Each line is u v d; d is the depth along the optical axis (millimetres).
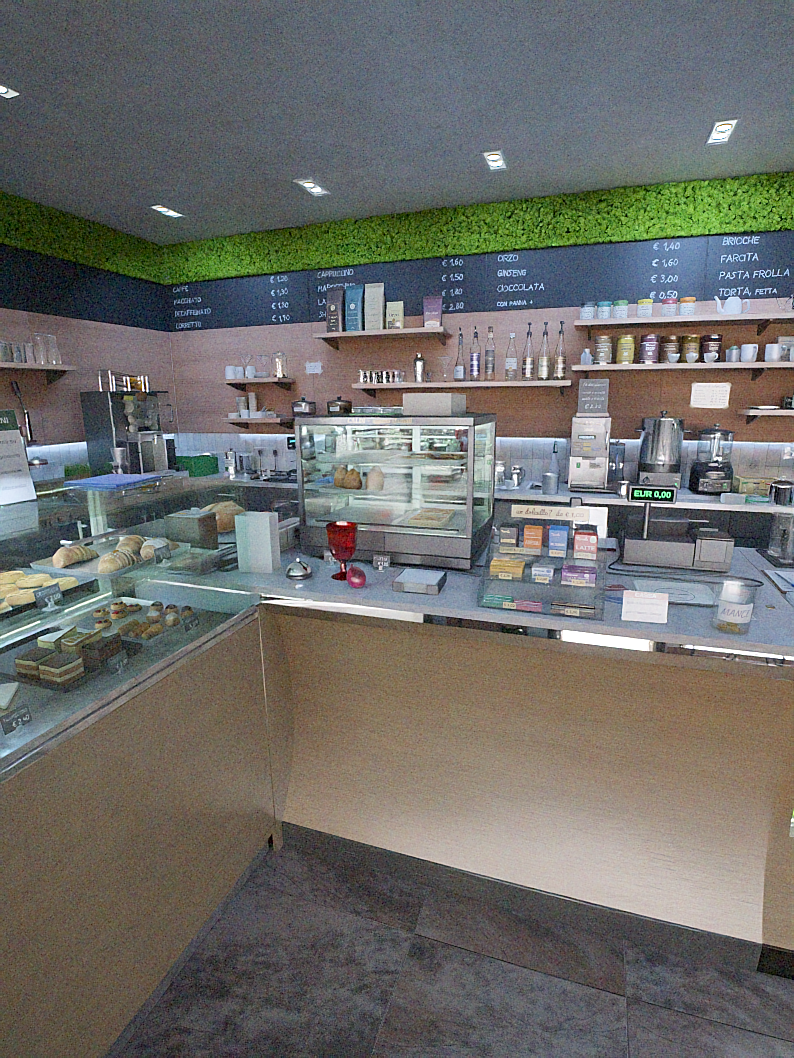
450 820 1770
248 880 1799
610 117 2400
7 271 3204
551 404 3653
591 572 1456
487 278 3602
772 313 2911
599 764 1618
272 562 1800
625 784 1601
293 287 4061
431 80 2119
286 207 3541
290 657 1888
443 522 1864
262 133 2536
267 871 1835
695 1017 1358
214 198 3354
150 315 4297
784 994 1402
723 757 1491
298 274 4026
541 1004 1404
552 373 3607
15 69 1962
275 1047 1309
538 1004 1405
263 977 1481
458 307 3704
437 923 1642
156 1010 1391
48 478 3589
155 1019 1369
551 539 1545
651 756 1560
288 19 1753
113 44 1849
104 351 3920
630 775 1593
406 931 1619
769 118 2372
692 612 1435
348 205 3522
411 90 2190
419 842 1782
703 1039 1307
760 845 1491
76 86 2095
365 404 4087
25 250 3296
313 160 2842
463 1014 1384
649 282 3299
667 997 1411
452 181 3141
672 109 2320
